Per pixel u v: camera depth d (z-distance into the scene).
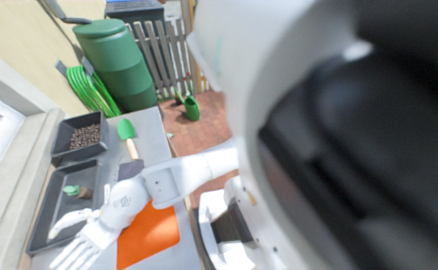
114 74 1.218
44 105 0.679
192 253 0.424
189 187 0.291
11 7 0.689
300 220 0.089
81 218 0.291
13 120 0.612
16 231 0.397
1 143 0.543
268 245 0.176
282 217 0.115
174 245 0.436
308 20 0.057
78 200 0.513
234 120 0.118
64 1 1.253
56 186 0.525
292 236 0.105
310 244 0.089
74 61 1.074
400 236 0.051
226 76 0.096
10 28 0.644
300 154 0.083
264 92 0.082
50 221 0.465
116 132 0.718
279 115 0.091
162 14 1.686
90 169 0.589
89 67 0.953
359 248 0.064
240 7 0.077
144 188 0.284
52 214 0.478
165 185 0.279
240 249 0.807
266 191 0.127
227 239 0.570
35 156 0.535
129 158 0.625
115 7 1.620
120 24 1.106
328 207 0.074
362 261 0.061
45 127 0.627
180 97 1.975
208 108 2.137
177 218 0.481
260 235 0.204
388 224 0.054
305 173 0.085
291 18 0.054
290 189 0.087
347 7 0.058
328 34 0.066
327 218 0.071
